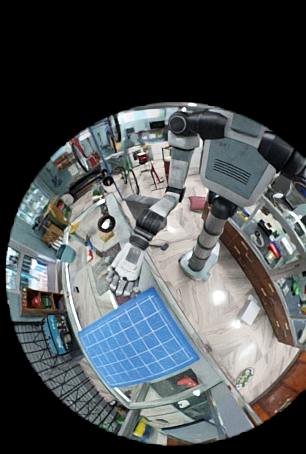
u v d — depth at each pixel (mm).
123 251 248
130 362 255
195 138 145
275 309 891
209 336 1109
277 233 679
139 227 258
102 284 551
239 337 1082
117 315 299
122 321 294
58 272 1349
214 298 1230
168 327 291
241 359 985
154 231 265
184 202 1662
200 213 1582
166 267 1339
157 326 292
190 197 1580
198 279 1108
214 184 250
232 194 241
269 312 1017
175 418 641
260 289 1062
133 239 245
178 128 99
